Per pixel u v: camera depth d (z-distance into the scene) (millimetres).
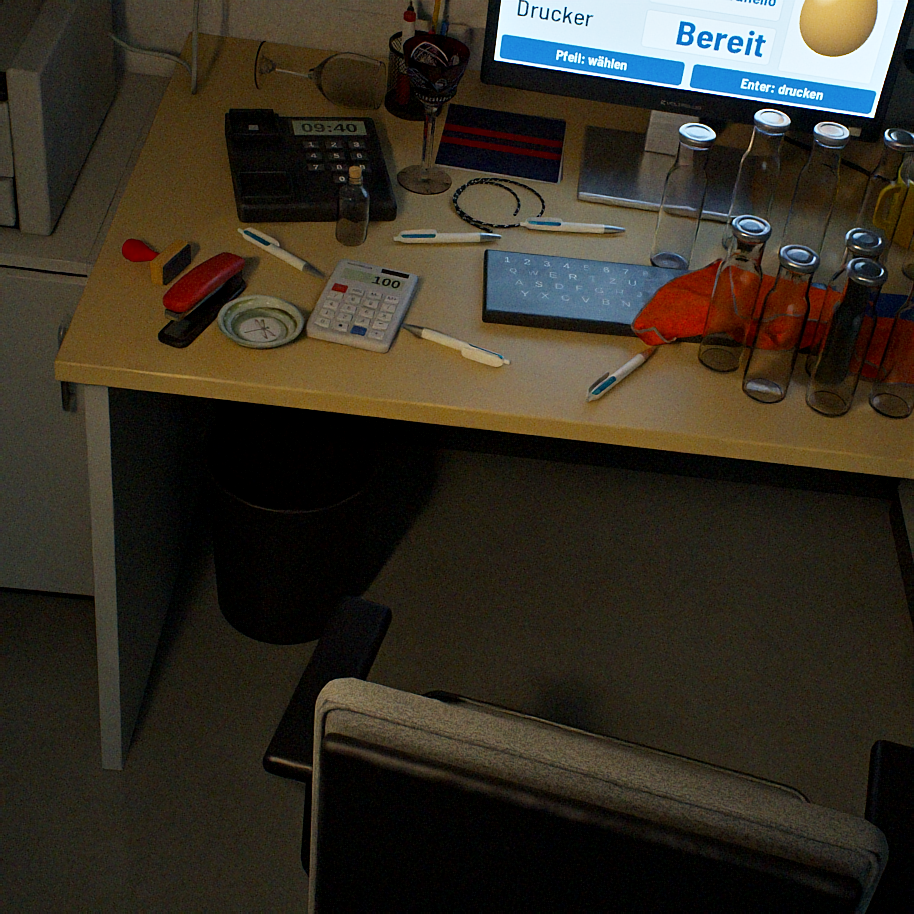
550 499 2879
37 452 2290
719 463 2954
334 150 2196
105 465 1981
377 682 2511
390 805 1235
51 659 2466
